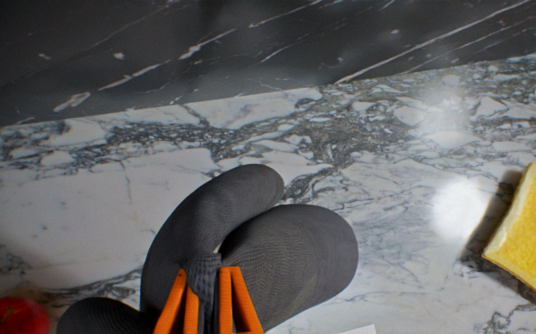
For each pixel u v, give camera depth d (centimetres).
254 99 51.3
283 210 23.8
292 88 52.0
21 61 34.7
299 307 20.8
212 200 15.3
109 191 46.8
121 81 41.3
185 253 10.3
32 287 44.1
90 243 45.7
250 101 51.2
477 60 56.9
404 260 52.1
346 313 49.8
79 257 45.3
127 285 45.8
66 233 45.4
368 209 52.1
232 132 50.2
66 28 31.8
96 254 45.6
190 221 12.6
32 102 41.7
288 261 15.9
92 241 45.7
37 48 33.4
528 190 52.8
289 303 18.0
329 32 40.6
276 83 49.5
